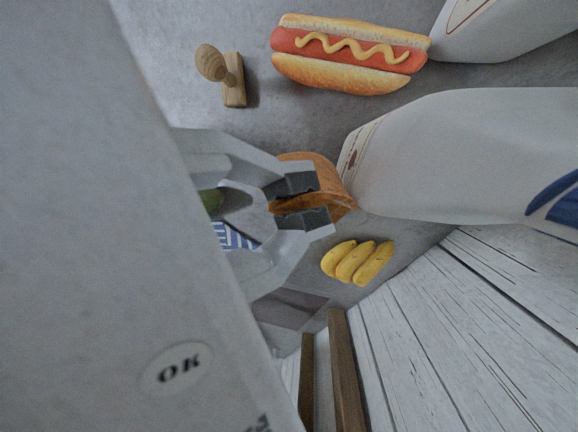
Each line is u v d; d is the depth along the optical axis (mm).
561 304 157
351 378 364
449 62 167
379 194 101
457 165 67
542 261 177
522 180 52
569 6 98
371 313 415
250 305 649
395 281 370
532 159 51
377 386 322
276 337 831
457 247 267
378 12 157
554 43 148
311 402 509
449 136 68
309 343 663
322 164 143
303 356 619
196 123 256
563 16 105
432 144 73
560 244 169
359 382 371
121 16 196
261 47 188
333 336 446
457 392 207
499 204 57
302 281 469
